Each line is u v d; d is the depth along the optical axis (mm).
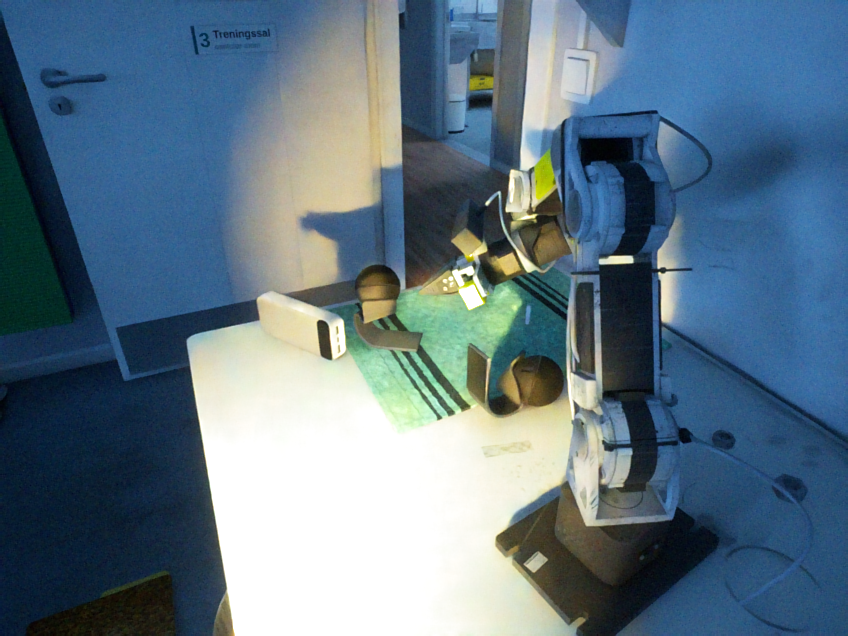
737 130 736
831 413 701
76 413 1889
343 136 1960
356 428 702
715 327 833
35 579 1360
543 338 871
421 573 528
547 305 960
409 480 628
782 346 742
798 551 547
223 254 1969
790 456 658
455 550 550
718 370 805
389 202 2200
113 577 1364
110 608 1292
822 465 645
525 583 519
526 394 708
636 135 494
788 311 724
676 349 851
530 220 743
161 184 1785
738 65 716
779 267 723
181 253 1907
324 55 1816
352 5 1785
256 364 821
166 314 1979
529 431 696
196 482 1624
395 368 804
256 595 510
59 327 2037
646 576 513
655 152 494
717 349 839
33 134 1750
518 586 517
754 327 774
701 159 795
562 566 523
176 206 1833
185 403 1932
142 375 2043
